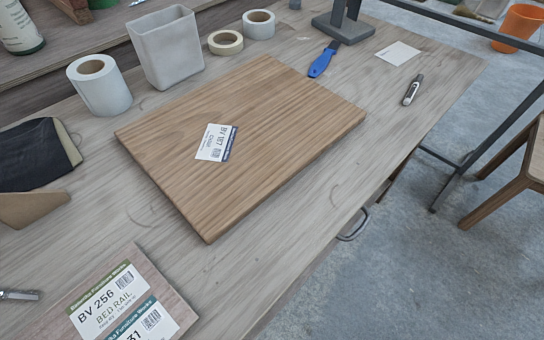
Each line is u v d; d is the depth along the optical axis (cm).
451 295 111.3
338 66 77.0
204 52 81.3
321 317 106.6
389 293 111.8
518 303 109.5
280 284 42.4
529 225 129.5
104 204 50.8
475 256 120.8
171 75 69.3
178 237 47.0
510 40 99.0
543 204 136.2
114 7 92.1
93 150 58.6
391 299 110.4
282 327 104.6
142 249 45.7
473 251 122.1
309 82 68.6
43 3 93.8
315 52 81.2
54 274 43.3
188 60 70.2
